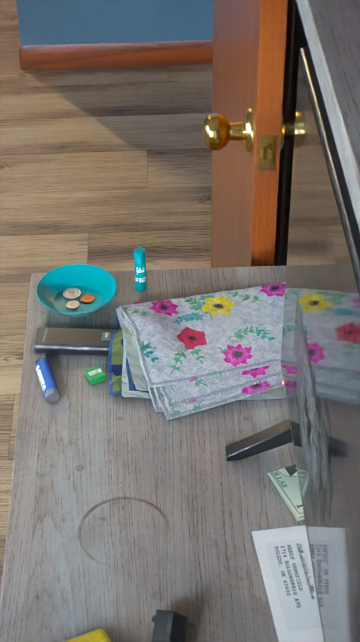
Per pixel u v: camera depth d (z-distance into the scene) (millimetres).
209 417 1423
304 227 1150
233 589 1225
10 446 2474
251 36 1593
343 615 982
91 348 1502
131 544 1273
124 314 1524
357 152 529
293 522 1294
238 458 1363
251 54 1602
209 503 1317
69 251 3006
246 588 1226
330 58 599
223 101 2202
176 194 3201
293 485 1331
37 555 1263
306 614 1197
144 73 3740
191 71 3745
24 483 1344
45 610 1208
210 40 3732
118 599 1217
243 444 1359
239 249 1930
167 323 1514
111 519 1301
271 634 1181
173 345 1488
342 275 932
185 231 3067
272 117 1569
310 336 1132
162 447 1385
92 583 1233
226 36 2067
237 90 1863
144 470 1357
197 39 3730
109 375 1473
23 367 1498
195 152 3367
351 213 925
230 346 1490
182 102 3592
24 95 3642
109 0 3635
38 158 3355
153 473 1353
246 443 1358
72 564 1253
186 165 3314
